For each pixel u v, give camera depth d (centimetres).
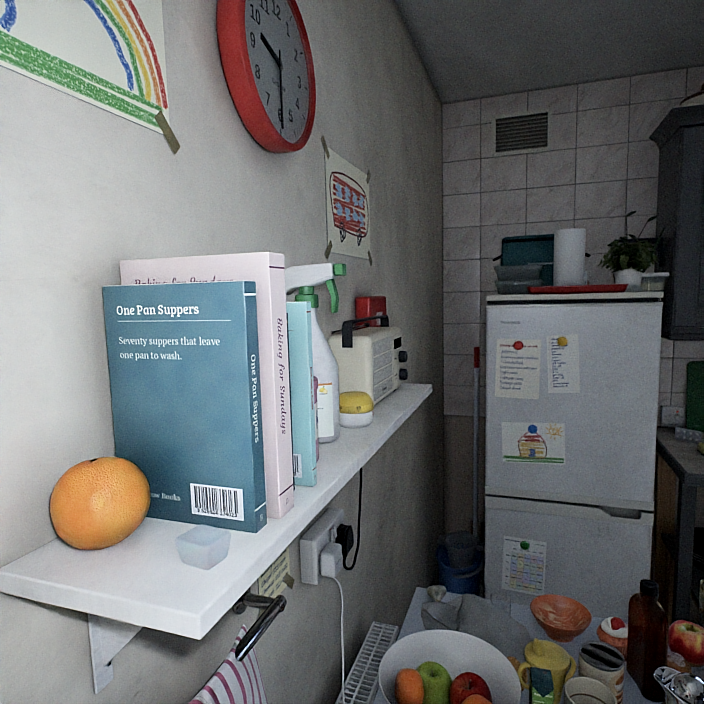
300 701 93.8
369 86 128.7
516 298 174.8
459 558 226.1
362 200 124.1
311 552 91.7
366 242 127.6
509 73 204.0
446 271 244.1
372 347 87.2
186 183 60.5
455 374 248.6
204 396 44.0
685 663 99.4
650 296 161.4
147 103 54.0
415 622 119.9
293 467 53.1
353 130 117.5
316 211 97.7
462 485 254.8
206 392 43.9
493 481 184.8
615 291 165.3
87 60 46.6
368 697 103.6
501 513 185.1
